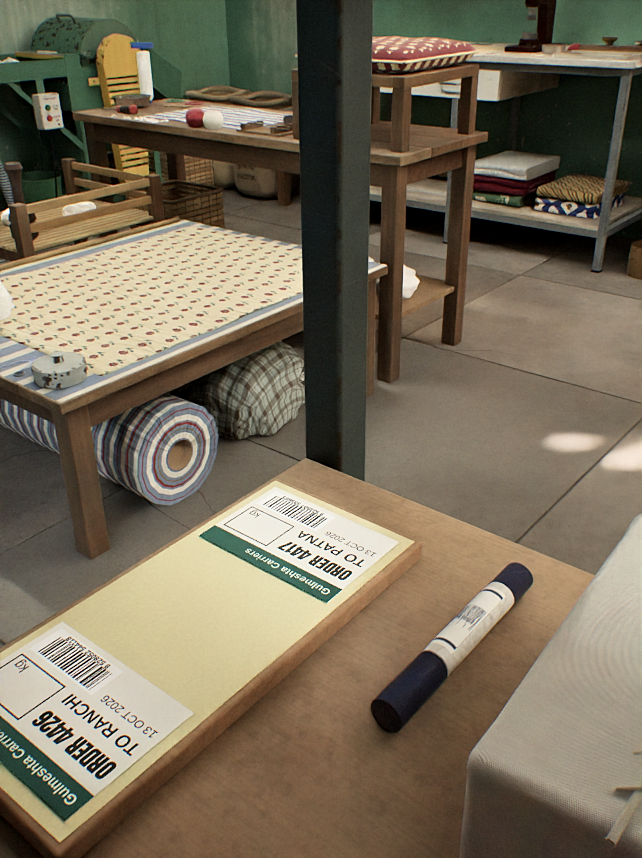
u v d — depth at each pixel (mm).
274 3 5005
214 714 388
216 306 2169
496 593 454
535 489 2161
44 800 348
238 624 441
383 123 2887
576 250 4006
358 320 571
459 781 369
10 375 1813
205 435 2138
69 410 1715
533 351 2948
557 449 2341
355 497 570
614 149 3462
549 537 1977
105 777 358
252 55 5252
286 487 559
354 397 595
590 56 3401
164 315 2117
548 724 288
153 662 418
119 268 2465
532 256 3933
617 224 3718
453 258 2861
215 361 2055
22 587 1840
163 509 2101
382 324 2655
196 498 2144
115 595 463
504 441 2384
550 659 316
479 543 522
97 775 359
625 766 273
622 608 340
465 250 2858
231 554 495
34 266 2497
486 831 285
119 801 349
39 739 376
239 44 5285
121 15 4700
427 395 2651
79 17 4509
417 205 4158
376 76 2362
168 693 400
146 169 4405
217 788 367
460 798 362
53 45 4137
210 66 5289
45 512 2097
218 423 2397
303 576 474
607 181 3527
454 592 481
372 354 2592
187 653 423
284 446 2375
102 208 2826
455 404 2593
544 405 2580
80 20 4120
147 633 436
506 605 454
